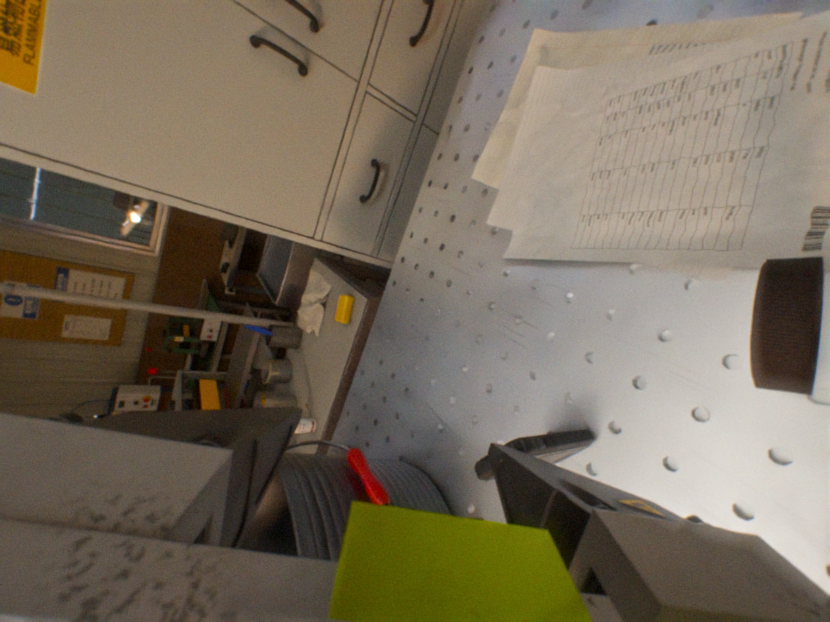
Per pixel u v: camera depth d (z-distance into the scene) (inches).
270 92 29.89
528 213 17.85
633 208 13.86
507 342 17.67
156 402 118.56
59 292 40.48
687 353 11.83
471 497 17.87
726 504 10.50
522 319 17.75
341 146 34.68
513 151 19.10
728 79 12.09
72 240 109.46
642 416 12.56
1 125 22.65
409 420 22.71
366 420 26.70
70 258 110.33
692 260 11.75
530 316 16.86
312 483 14.91
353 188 36.88
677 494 11.44
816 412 9.42
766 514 9.83
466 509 18.00
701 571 2.51
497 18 22.28
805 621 2.30
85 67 23.71
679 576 2.41
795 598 2.48
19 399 116.46
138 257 120.08
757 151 11.21
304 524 12.95
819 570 8.96
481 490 17.46
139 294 123.75
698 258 11.67
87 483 2.01
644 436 12.42
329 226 36.95
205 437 3.03
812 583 2.67
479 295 19.67
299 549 12.26
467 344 19.79
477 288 19.88
